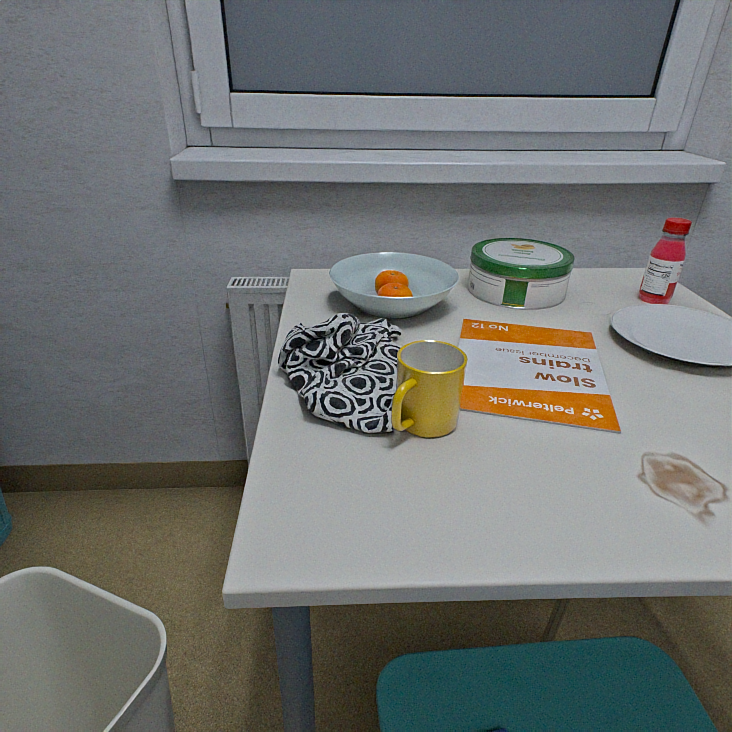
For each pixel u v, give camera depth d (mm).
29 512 1520
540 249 1030
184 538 1445
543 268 935
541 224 1264
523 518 529
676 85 1231
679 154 1271
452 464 597
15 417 1461
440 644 1199
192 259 1265
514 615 1265
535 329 893
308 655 569
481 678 683
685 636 1232
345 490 558
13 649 785
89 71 1067
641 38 1203
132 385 1429
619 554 494
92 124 1113
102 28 1033
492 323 911
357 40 1175
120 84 1080
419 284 1019
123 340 1361
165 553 1402
